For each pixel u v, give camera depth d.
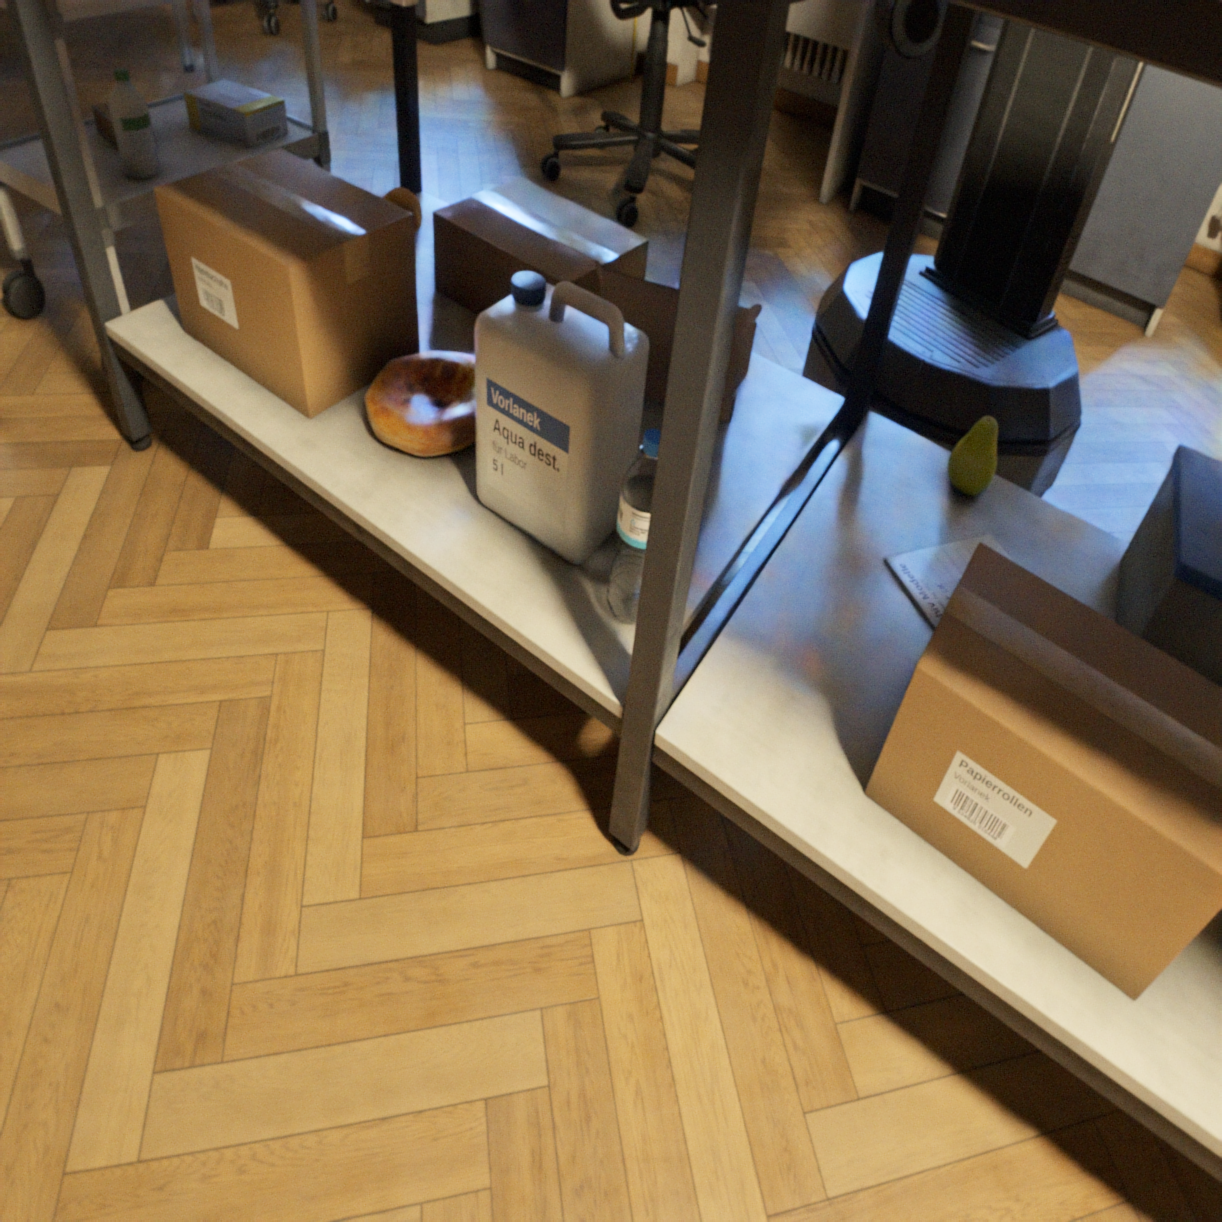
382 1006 0.839
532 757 1.073
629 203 2.296
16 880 0.870
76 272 1.779
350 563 1.271
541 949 0.903
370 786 1.012
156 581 1.192
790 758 0.850
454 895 0.932
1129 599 1.040
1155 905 0.662
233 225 1.075
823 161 3.034
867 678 0.943
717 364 0.625
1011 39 1.388
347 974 0.856
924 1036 0.891
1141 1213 0.793
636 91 3.353
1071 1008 0.703
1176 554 0.899
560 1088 0.810
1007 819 0.726
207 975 0.835
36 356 1.541
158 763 0.992
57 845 0.903
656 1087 0.822
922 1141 0.818
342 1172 0.736
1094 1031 0.691
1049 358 1.474
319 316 1.087
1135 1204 0.798
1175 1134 0.672
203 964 0.841
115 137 1.536
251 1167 0.728
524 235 1.350
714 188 0.551
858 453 1.268
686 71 3.524
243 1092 0.768
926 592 1.051
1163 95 2.060
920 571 1.079
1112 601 1.102
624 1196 0.754
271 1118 0.757
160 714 1.039
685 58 3.476
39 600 1.138
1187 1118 0.652
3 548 1.195
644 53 3.515
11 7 1.004
